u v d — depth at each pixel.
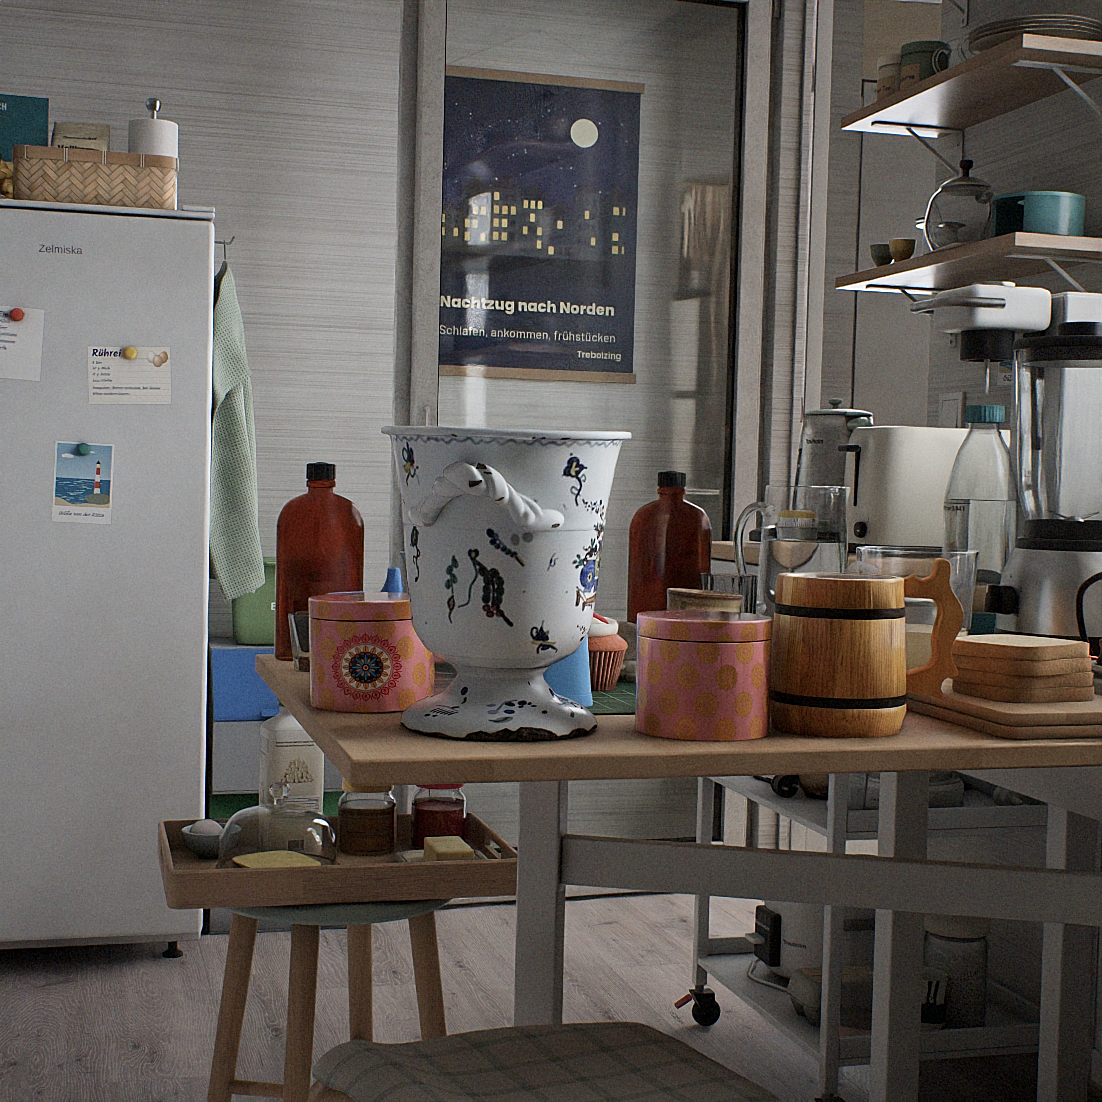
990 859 2.826
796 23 3.914
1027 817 2.484
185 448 3.134
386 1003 3.021
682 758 1.259
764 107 3.849
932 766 1.314
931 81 2.645
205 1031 2.845
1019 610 1.796
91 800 3.121
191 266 3.120
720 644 1.309
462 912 3.667
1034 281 2.717
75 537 3.090
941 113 2.820
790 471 3.959
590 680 1.582
